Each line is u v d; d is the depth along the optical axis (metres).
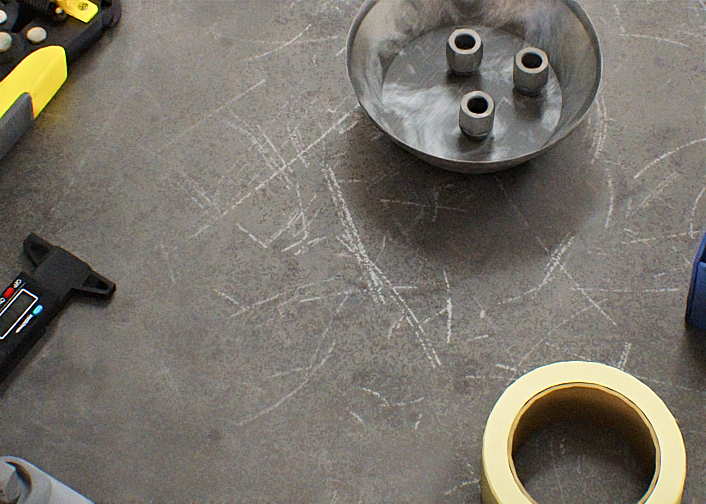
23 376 1.075
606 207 1.157
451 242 1.138
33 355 1.084
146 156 1.174
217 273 1.121
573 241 1.140
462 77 1.201
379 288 1.117
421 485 1.038
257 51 1.229
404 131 1.174
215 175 1.166
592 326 1.103
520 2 1.222
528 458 1.049
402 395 1.072
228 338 1.093
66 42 1.204
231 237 1.137
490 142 1.170
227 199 1.155
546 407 1.051
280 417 1.062
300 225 1.144
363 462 1.046
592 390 1.047
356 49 1.185
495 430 1.028
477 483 1.039
